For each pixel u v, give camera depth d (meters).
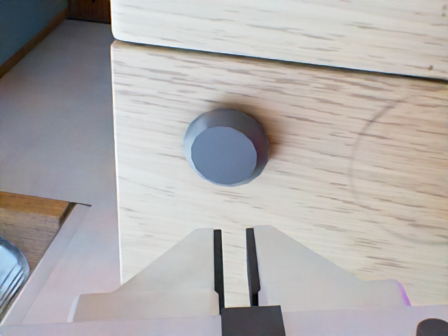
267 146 0.221
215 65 0.215
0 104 0.873
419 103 0.210
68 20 1.133
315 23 0.202
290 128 0.222
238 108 0.222
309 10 0.200
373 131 0.218
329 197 0.234
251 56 0.216
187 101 0.223
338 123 0.218
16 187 0.722
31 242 0.705
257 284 0.145
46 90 0.913
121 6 0.210
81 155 0.782
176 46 0.215
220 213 0.245
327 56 0.207
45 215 0.684
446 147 0.217
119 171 0.243
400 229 0.236
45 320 0.566
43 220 0.687
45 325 0.113
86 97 0.903
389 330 0.109
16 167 0.754
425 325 0.107
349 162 0.225
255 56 0.212
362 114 0.215
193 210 0.247
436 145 0.217
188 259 0.150
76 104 0.885
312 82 0.213
